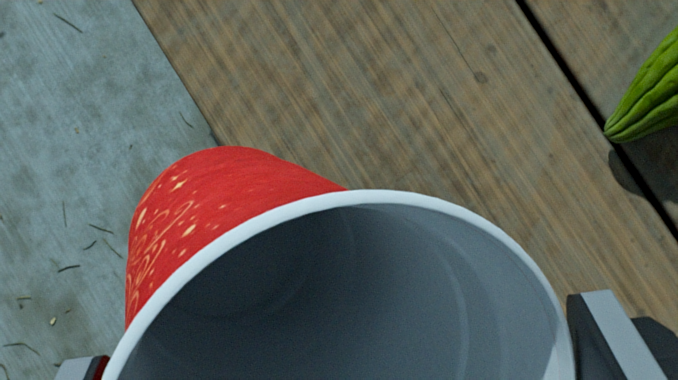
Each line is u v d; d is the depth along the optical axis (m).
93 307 1.366
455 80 0.350
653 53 0.312
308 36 0.363
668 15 0.328
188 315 0.230
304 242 0.239
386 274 0.196
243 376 0.210
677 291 0.335
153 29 0.381
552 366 0.145
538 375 0.149
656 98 0.308
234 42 0.372
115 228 1.347
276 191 0.154
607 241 0.340
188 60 0.377
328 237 0.226
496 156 0.348
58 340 1.385
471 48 0.347
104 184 1.346
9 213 1.391
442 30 0.350
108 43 1.328
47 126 1.364
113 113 1.334
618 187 0.337
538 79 0.342
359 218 0.198
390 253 0.190
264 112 0.371
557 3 0.338
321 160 0.366
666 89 0.305
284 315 0.231
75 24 1.339
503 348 0.155
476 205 0.351
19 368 1.406
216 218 0.149
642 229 0.336
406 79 0.355
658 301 0.337
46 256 1.380
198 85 0.377
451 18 0.348
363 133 0.361
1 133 1.384
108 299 1.358
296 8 0.364
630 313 0.340
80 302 1.371
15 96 1.374
